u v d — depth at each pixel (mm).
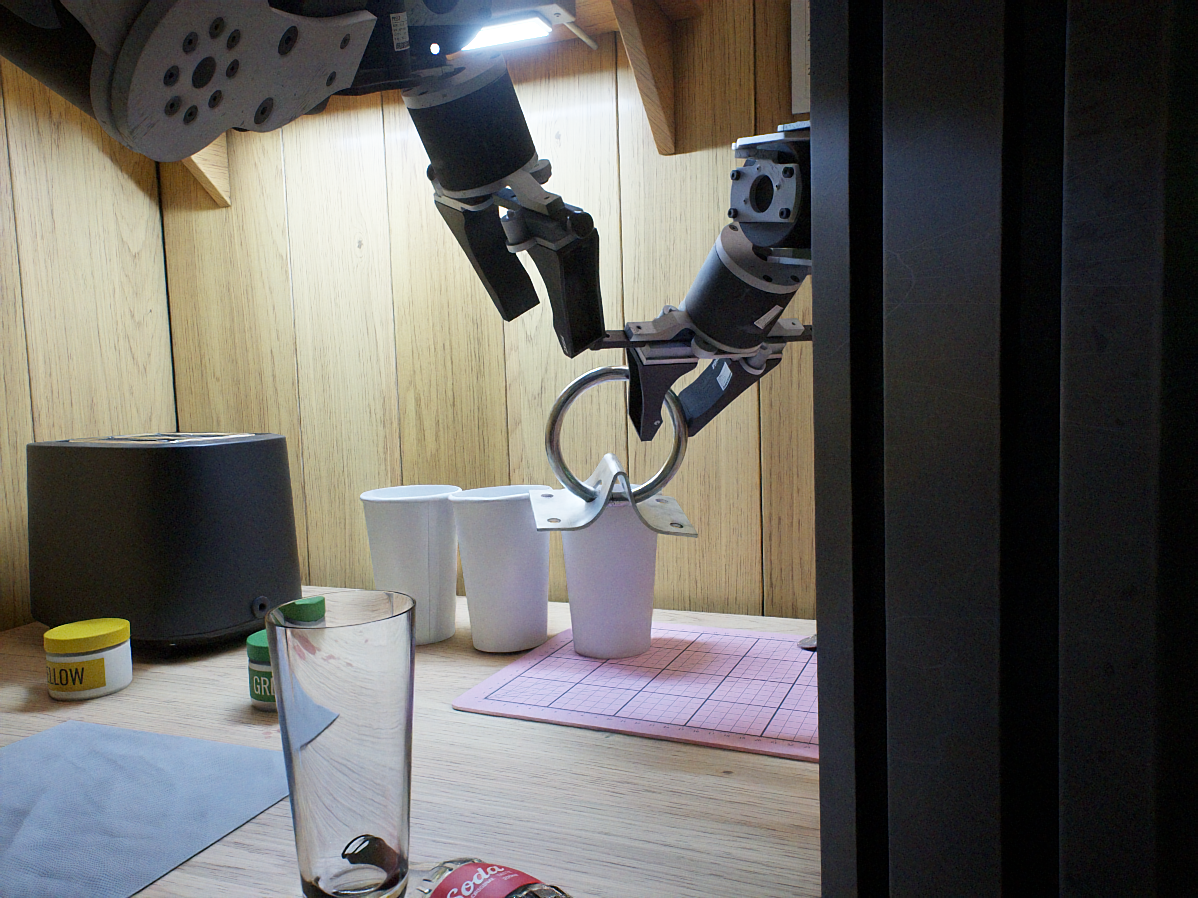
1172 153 71
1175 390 73
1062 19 91
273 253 1054
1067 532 83
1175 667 75
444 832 468
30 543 851
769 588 877
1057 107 92
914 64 103
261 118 304
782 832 457
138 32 231
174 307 1114
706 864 430
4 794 531
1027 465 96
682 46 862
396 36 374
